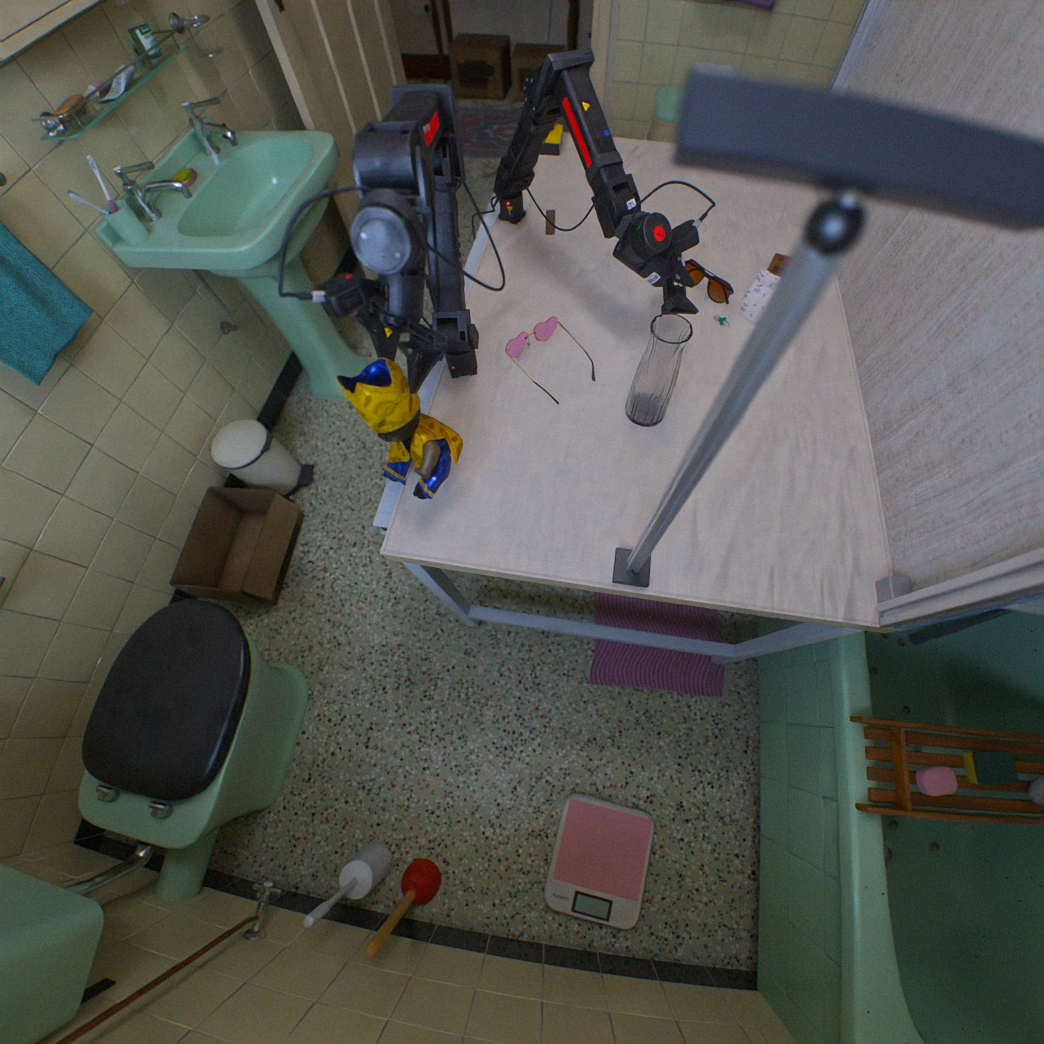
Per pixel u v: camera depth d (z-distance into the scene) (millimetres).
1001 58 537
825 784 903
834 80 992
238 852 1173
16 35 627
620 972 1013
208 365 1385
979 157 145
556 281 966
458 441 668
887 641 1309
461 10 2664
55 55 780
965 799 787
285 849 1181
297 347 1593
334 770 1268
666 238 715
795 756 1038
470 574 1516
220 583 1488
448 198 628
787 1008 859
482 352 879
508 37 2713
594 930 1118
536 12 2635
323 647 1412
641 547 580
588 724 1330
